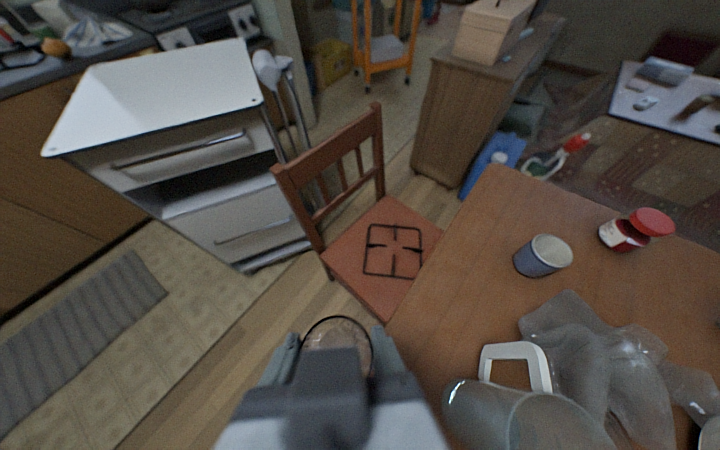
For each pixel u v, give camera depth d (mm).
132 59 661
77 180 1018
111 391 942
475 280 451
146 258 1272
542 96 2013
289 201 571
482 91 920
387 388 114
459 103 1010
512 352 267
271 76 619
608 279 444
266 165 786
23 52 907
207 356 1000
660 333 391
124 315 1098
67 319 1100
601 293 430
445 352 386
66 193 1011
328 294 1130
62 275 1200
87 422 890
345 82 2266
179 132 510
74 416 902
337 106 2038
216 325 1069
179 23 1044
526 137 1721
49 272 1101
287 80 624
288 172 521
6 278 996
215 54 661
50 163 931
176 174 584
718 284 432
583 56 2104
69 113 513
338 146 597
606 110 1297
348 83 2253
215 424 874
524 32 1010
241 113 530
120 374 974
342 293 1131
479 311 420
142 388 945
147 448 844
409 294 440
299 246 1154
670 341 384
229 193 722
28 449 853
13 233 946
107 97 546
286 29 1293
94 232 1163
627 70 1483
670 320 401
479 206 548
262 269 1214
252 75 584
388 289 712
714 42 1633
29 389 949
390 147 1714
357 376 94
